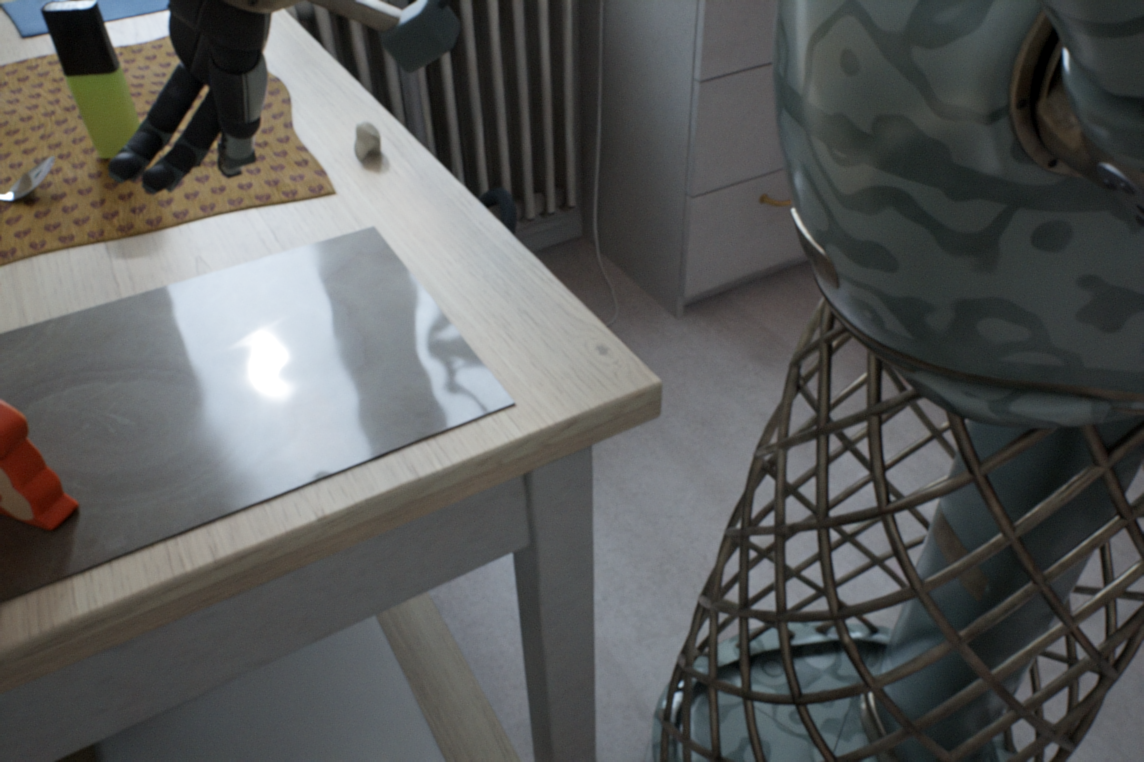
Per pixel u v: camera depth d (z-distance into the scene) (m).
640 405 0.518
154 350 0.547
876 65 0.390
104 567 0.423
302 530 0.440
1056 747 1.154
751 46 1.540
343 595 0.538
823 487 0.624
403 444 0.480
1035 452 0.634
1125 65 0.239
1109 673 0.677
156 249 0.638
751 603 0.986
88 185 0.712
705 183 1.666
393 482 0.461
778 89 0.475
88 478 0.465
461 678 0.978
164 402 0.510
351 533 0.458
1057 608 0.601
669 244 1.792
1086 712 0.707
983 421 0.500
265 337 0.554
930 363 0.500
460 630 1.306
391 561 0.543
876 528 1.434
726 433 1.607
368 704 0.935
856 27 0.393
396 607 1.050
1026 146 0.353
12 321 0.575
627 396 0.509
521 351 0.541
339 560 0.519
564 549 0.613
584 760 0.814
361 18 0.348
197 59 0.417
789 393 0.684
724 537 0.816
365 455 0.474
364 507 0.452
